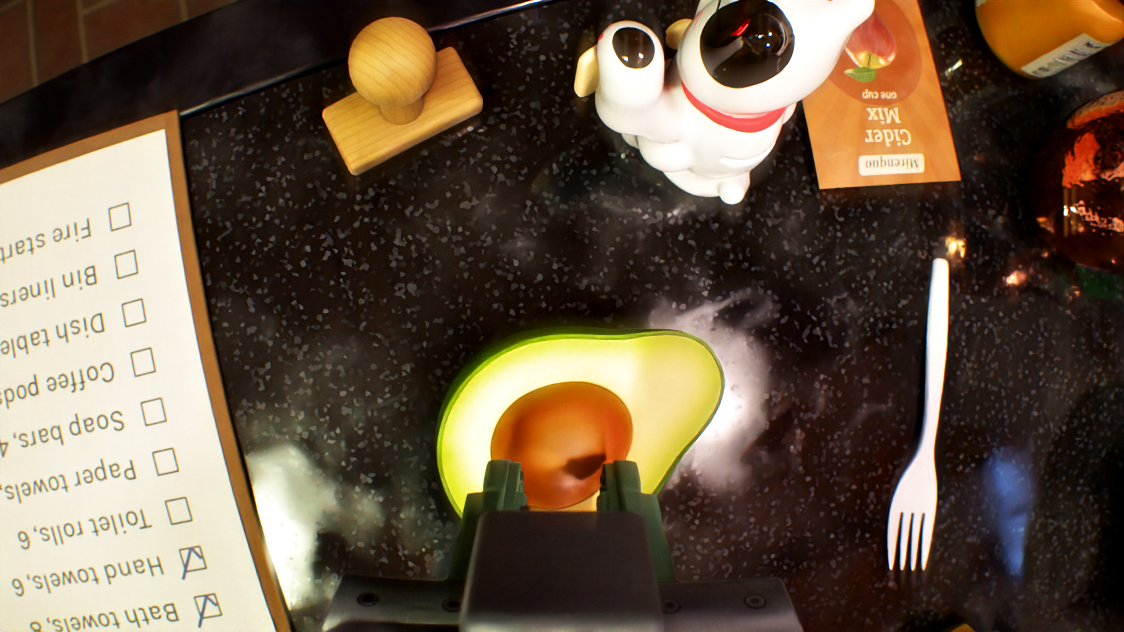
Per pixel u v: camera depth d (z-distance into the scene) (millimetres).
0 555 261
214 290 293
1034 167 337
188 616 273
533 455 242
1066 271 354
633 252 320
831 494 322
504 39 321
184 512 278
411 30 241
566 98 322
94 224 283
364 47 238
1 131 283
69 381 275
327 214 303
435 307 306
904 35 343
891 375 332
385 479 296
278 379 294
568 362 263
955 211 346
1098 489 346
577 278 315
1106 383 353
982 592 329
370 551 292
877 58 339
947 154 342
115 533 272
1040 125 361
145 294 284
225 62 302
